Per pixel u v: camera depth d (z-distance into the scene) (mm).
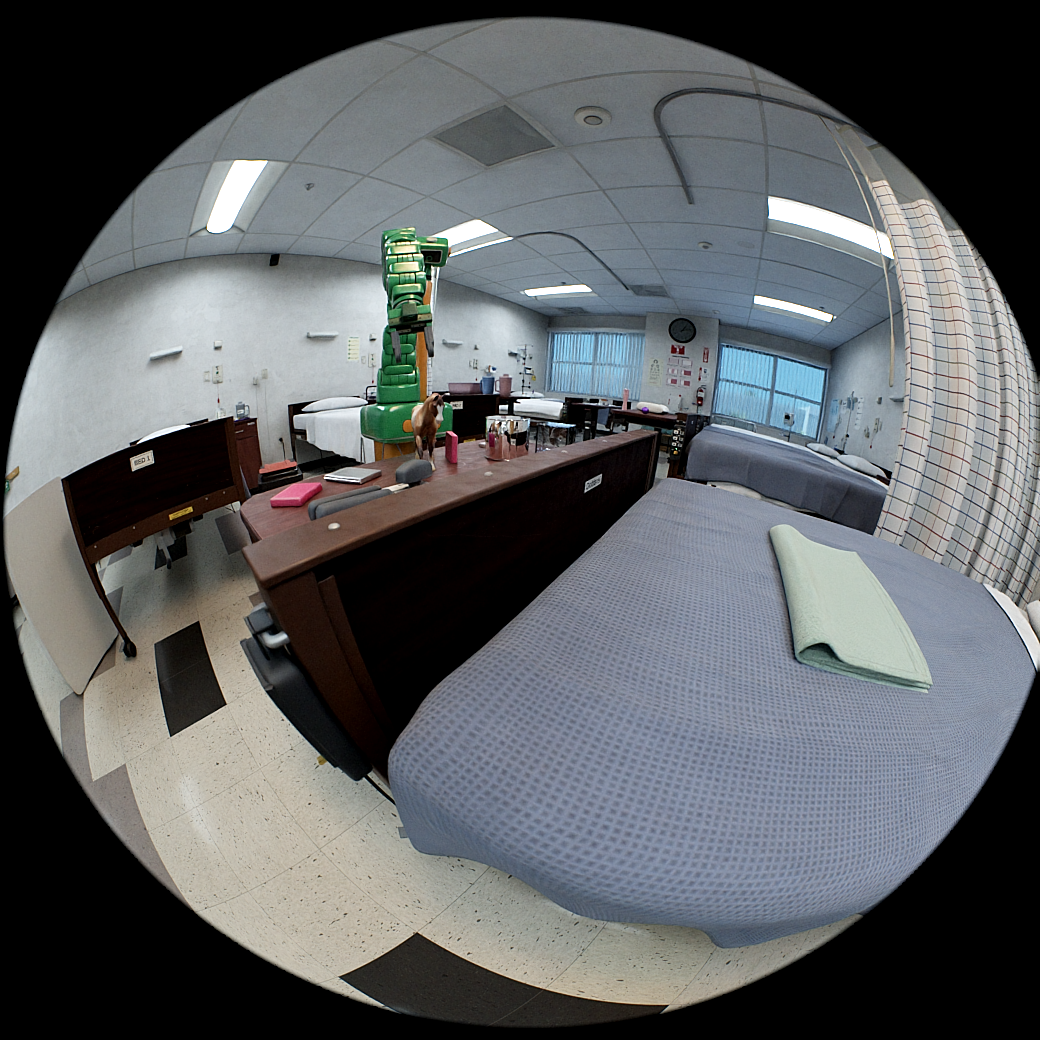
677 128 548
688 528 522
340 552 166
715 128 434
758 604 315
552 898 166
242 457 2180
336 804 477
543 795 139
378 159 883
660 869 87
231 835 236
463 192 1523
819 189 502
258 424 2508
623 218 1834
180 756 351
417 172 1149
